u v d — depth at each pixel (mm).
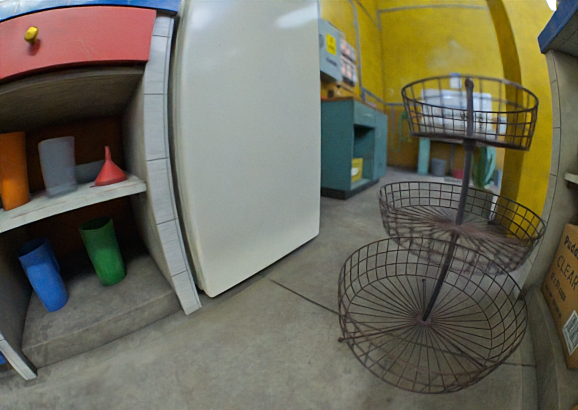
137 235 819
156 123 382
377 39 3003
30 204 230
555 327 159
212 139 474
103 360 265
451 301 502
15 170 189
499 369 212
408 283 633
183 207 504
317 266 783
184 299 496
